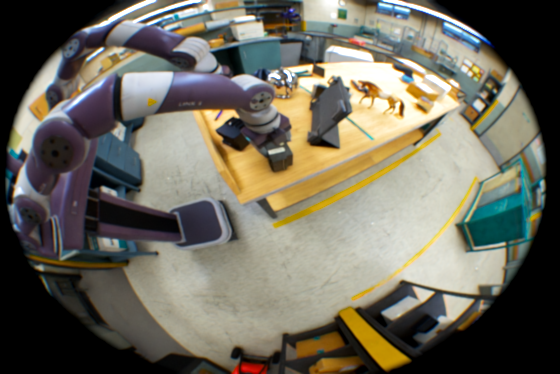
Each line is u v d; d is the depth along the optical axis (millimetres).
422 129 1354
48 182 61
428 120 556
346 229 1137
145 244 1128
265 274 1008
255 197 429
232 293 925
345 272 965
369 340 263
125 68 1174
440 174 1275
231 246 1129
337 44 1431
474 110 1408
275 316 800
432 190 1203
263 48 1558
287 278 982
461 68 1389
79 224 170
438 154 1400
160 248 1115
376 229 1108
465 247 803
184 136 1728
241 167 476
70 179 174
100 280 801
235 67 2055
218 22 1062
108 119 97
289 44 1803
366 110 578
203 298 888
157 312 730
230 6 809
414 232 1040
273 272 1013
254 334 681
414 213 1124
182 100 146
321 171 459
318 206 1246
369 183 1305
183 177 1453
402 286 741
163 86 119
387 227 1103
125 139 1604
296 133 526
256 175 460
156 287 905
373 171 1358
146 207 727
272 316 801
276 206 1048
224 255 1093
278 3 3087
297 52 2029
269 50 1621
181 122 1872
